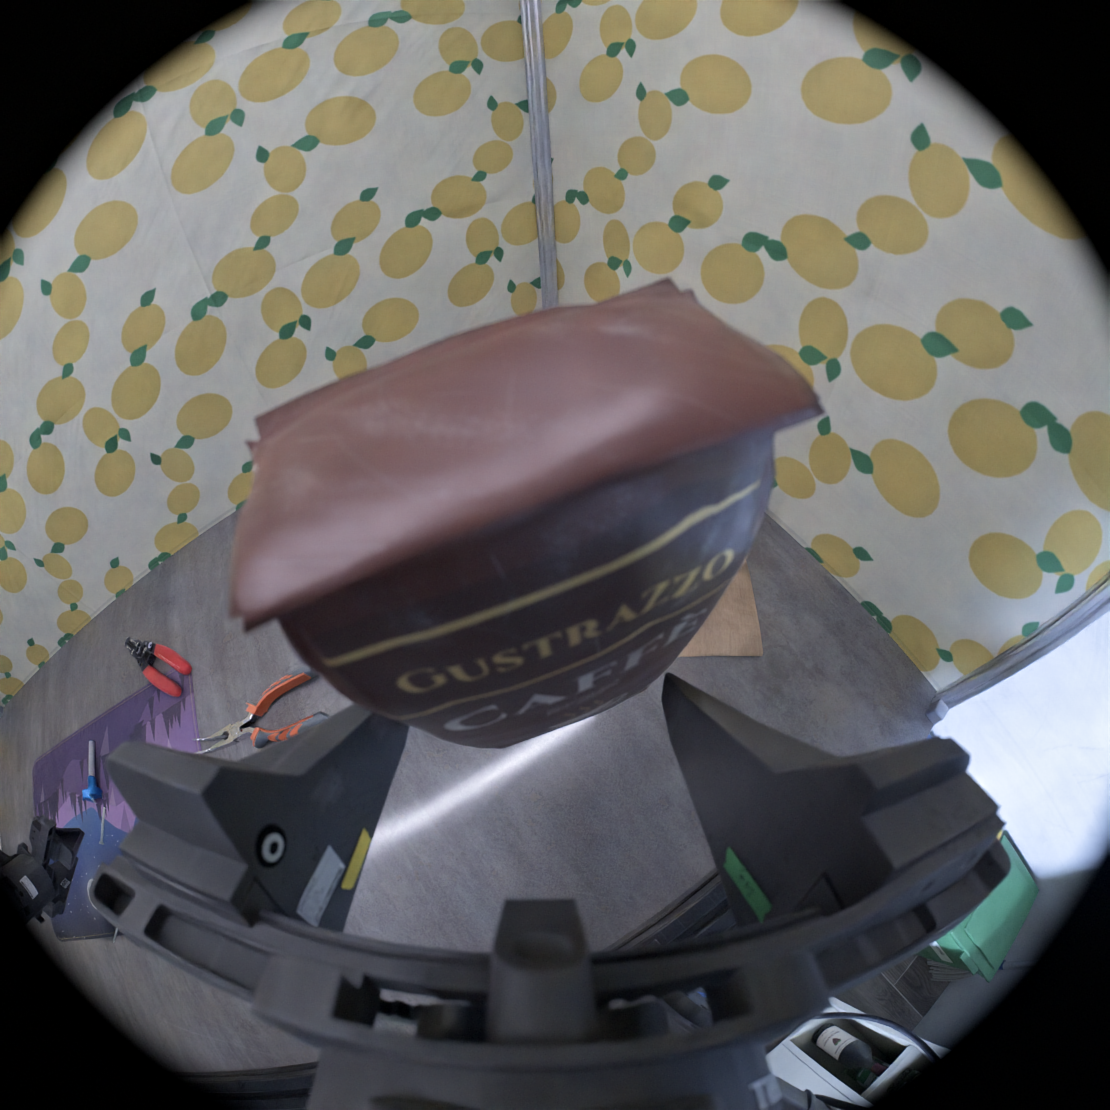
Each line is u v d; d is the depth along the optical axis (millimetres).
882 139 130
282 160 262
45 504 302
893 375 255
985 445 204
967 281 152
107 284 224
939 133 90
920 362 226
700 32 150
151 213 208
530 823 315
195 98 139
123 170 146
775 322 332
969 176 96
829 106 140
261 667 403
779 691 362
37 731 322
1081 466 127
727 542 61
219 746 340
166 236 240
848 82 111
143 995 148
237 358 405
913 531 306
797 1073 332
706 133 241
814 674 367
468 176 397
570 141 364
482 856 299
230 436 469
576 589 53
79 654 409
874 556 362
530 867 293
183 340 340
